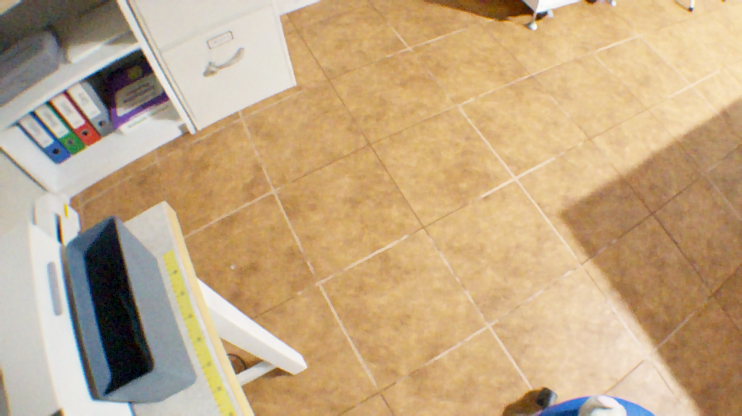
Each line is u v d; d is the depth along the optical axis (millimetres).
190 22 1009
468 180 1341
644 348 1146
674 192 1402
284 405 996
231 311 607
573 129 1477
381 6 1693
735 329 1191
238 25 1119
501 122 1458
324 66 1510
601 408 543
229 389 339
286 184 1279
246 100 1378
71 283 279
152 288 330
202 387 335
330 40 1576
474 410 1039
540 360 1112
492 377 1082
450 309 1155
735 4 2102
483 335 1130
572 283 1219
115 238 329
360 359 1073
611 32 1766
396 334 1111
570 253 1261
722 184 1445
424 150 1377
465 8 1732
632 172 1420
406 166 1344
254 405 985
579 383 1090
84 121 1104
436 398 1045
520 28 1702
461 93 1501
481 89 1519
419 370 1074
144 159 1270
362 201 1275
